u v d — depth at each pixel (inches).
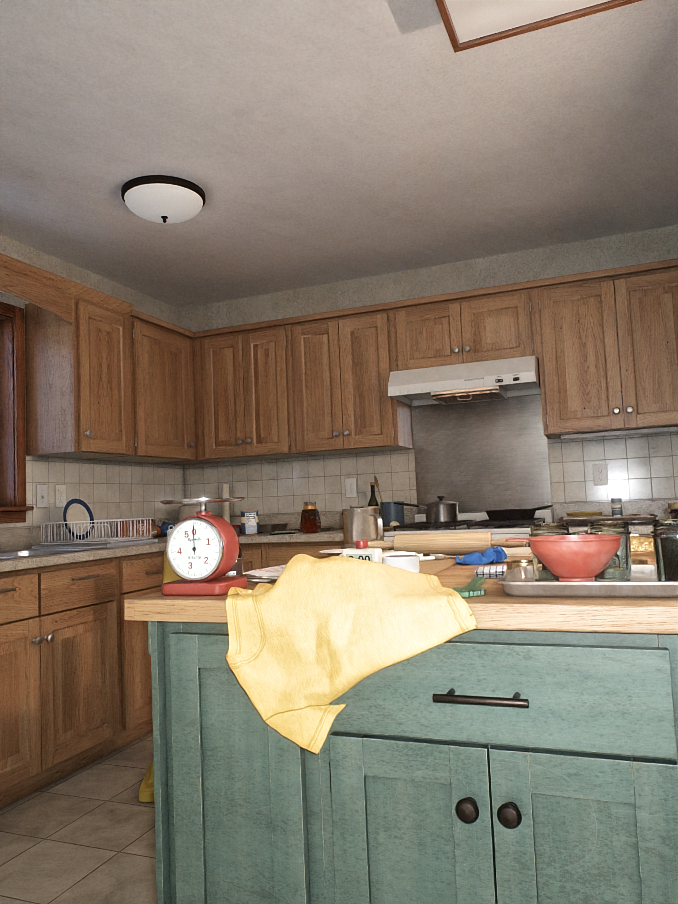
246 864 45.80
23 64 83.07
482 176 117.24
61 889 78.26
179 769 47.67
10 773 97.88
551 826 39.03
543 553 41.43
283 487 171.90
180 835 47.37
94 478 151.33
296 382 158.17
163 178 111.89
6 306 131.73
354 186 118.88
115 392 140.84
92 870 82.14
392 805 42.42
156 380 153.89
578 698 38.56
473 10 71.93
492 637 41.24
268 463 173.76
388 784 42.58
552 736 38.96
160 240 138.86
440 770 41.16
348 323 154.24
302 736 42.84
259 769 45.81
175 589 49.16
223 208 125.33
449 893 40.90
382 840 42.54
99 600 116.80
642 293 132.57
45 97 89.80
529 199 127.17
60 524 141.22
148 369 151.47
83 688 112.10
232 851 46.22
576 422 135.56
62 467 142.77
